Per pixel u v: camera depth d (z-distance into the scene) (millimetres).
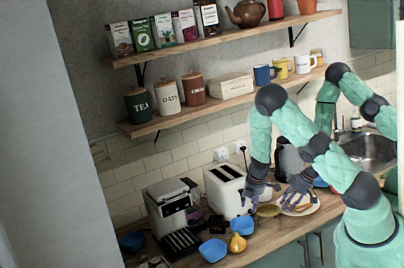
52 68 698
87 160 764
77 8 1571
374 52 2448
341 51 2325
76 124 739
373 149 2416
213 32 1733
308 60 1984
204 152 2000
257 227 1660
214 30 1732
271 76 2078
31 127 702
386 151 2335
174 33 1793
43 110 706
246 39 1987
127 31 1538
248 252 1511
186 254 1544
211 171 1849
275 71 1899
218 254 1466
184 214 1671
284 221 1666
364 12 2178
